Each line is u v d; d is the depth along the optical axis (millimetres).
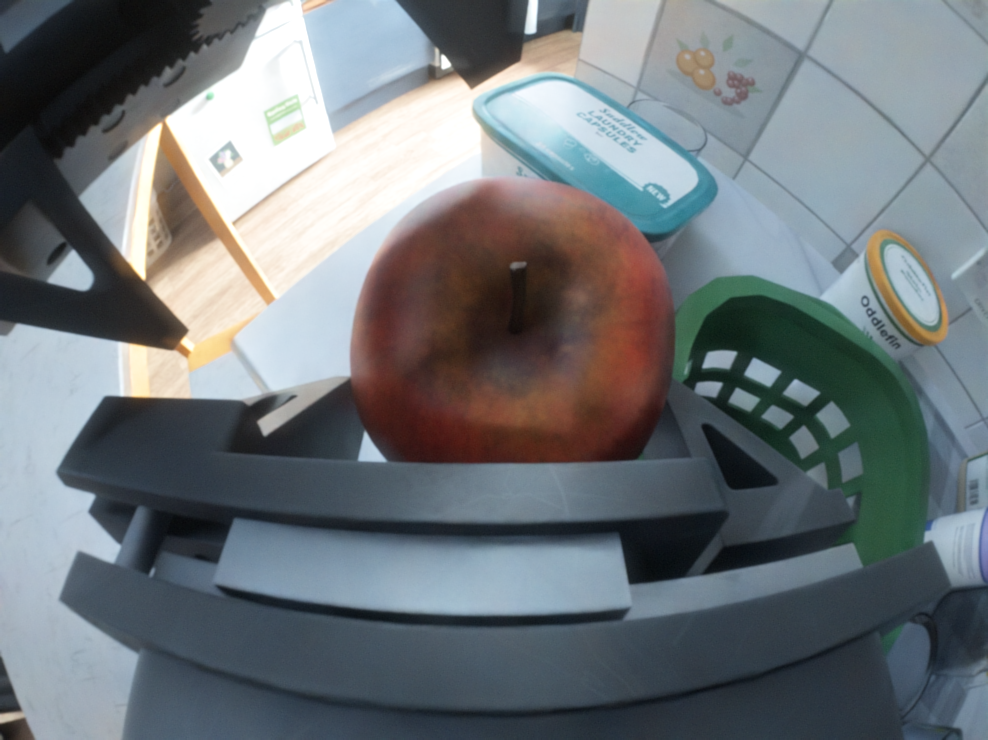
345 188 1555
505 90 293
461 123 1730
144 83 50
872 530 210
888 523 199
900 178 269
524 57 2005
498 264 69
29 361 272
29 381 264
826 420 335
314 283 355
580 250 68
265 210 1505
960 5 88
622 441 71
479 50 88
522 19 82
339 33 1236
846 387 244
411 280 69
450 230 69
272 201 1524
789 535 62
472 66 93
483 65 91
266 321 339
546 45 2086
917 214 276
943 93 170
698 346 254
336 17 1165
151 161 427
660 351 72
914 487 188
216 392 901
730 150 414
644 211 252
